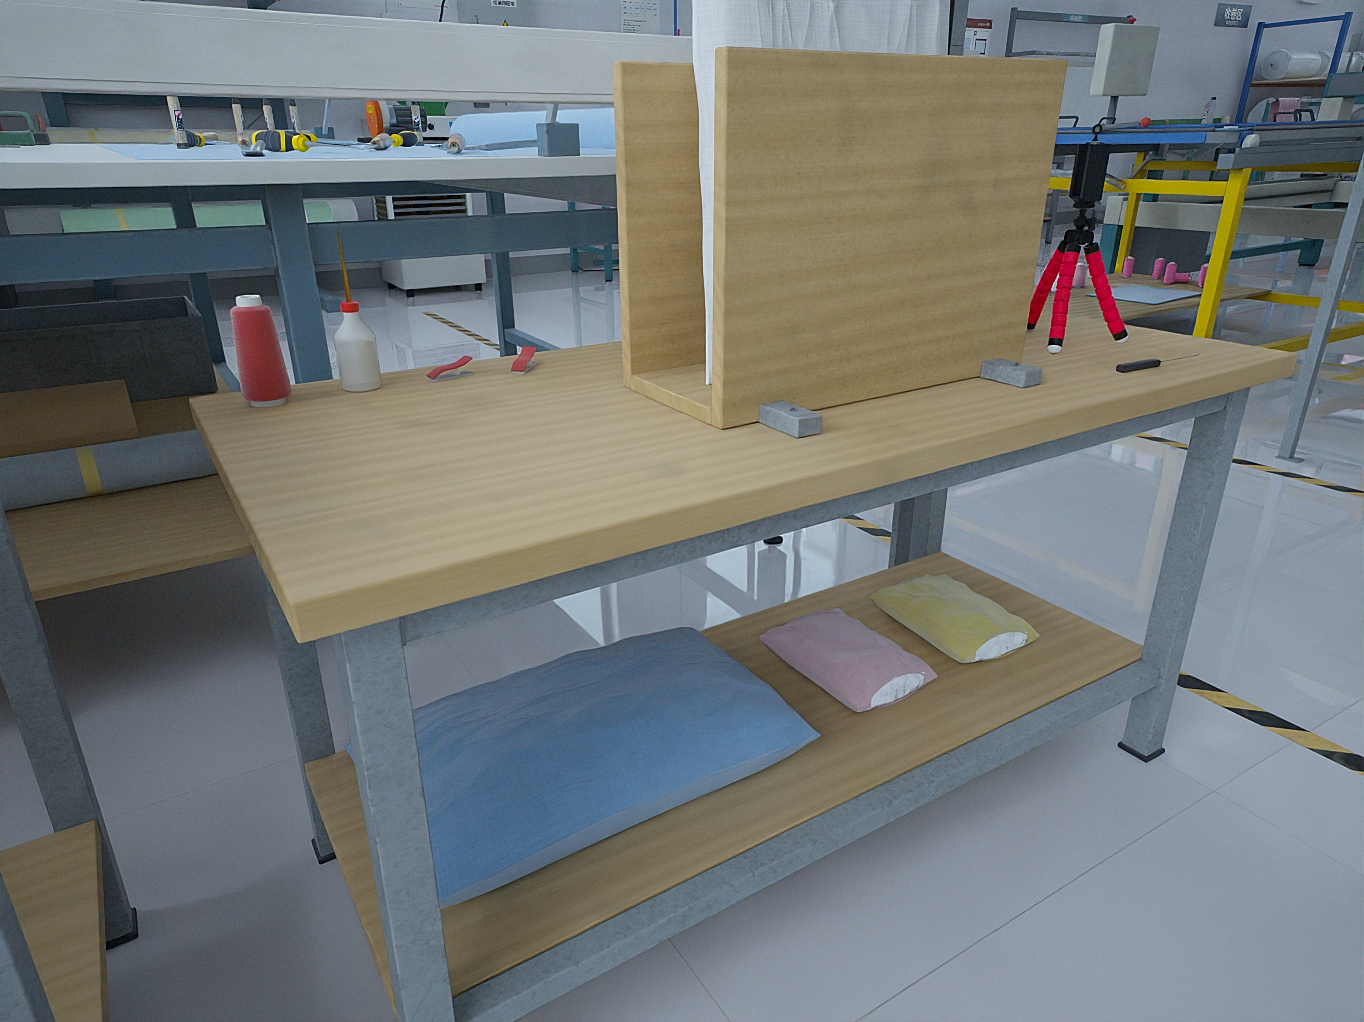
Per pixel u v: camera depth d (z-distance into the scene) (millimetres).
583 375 1075
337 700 1532
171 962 1058
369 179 1323
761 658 1345
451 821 903
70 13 861
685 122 941
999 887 1147
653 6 6013
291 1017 990
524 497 715
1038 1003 998
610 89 1157
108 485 1688
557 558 649
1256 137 2725
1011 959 1049
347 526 665
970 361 1032
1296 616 1776
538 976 846
